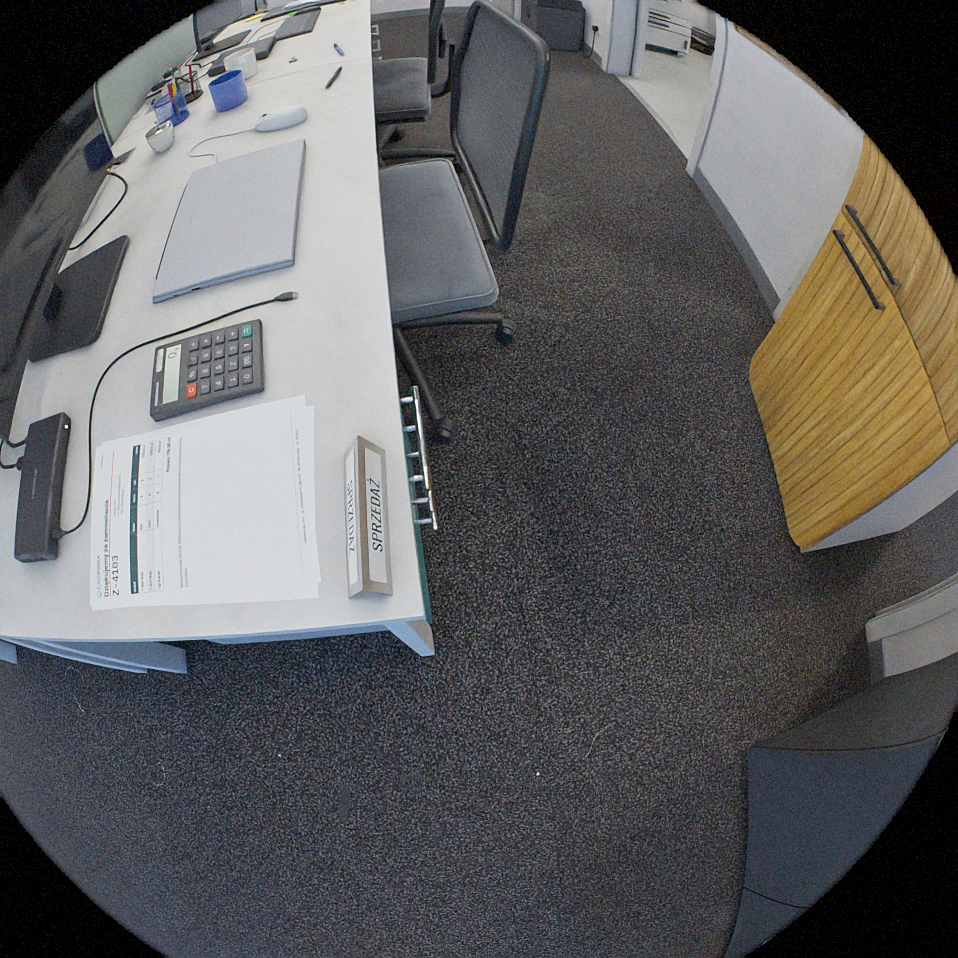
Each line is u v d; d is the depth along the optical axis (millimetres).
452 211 1083
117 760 1128
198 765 1140
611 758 1141
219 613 538
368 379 623
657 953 903
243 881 1027
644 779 1117
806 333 1081
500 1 2256
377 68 1376
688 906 965
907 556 1255
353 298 664
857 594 1232
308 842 1080
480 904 1019
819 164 975
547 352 1490
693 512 1331
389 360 631
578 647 1233
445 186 1114
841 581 1248
